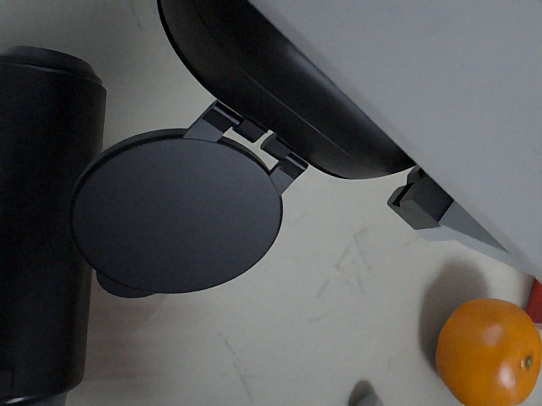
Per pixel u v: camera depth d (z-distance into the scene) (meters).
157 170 0.083
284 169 0.095
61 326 0.120
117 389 0.148
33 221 0.117
